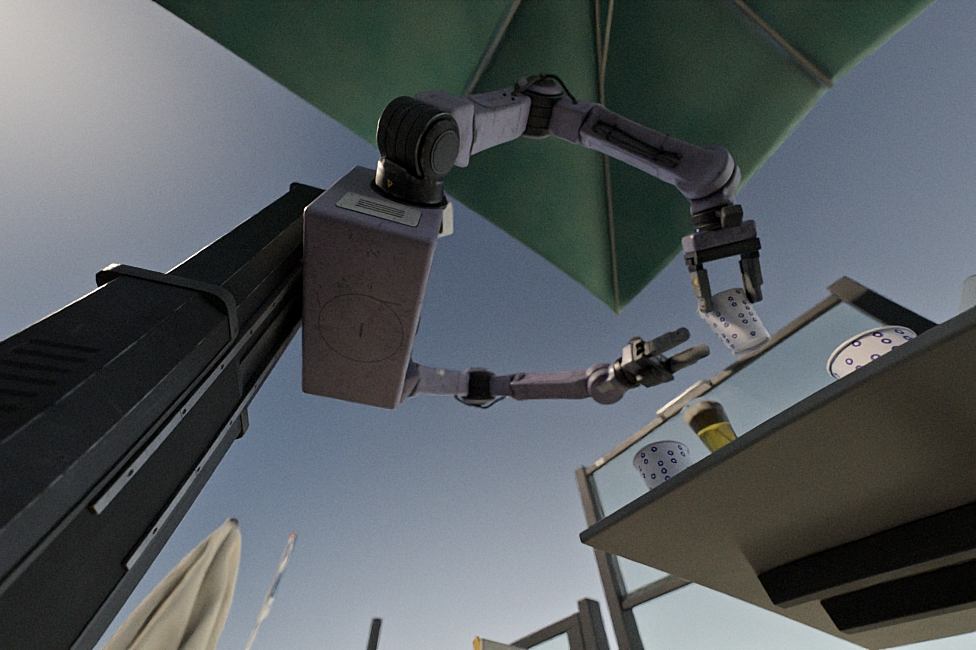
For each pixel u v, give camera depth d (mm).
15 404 234
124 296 325
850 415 331
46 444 230
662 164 609
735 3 1469
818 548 476
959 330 280
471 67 1559
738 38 1493
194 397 341
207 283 366
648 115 1592
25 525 217
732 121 1539
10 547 212
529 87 661
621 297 1936
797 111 1534
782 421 341
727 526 446
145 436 291
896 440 351
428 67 1482
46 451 229
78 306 304
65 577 255
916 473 381
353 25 1345
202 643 3126
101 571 286
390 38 1393
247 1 1256
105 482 263
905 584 518
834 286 1491
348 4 1324
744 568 512
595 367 830
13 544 214
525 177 1644
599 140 657
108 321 300
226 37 1263
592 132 658
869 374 307
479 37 1518
